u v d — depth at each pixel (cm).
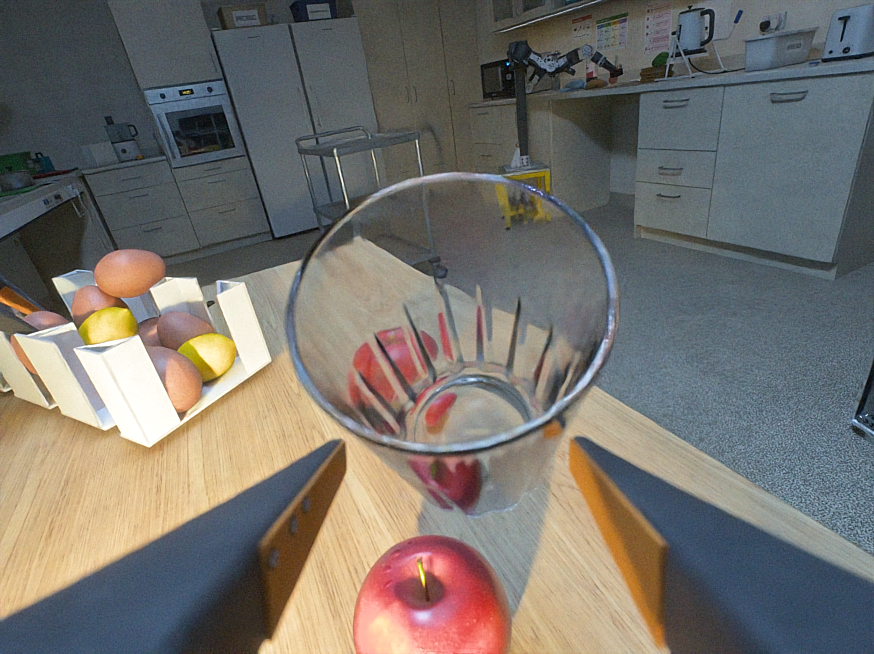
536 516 33.0
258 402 51.9
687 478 34.0
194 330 56.5
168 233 406.5
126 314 53.0
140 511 39.4
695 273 243.0
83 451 48.5
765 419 142.9
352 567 31.6
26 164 355.5
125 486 42.5
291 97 404.7
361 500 36.8
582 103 342.9
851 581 6.4
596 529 31.4
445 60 468.0
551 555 30.2
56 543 37.6
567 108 338.8
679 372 170.1
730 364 169.9
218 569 7.2
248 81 386.7
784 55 215.9
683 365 173.6
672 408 153.5
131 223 391.9
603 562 29.3
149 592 6.6
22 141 388.8
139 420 44.6
